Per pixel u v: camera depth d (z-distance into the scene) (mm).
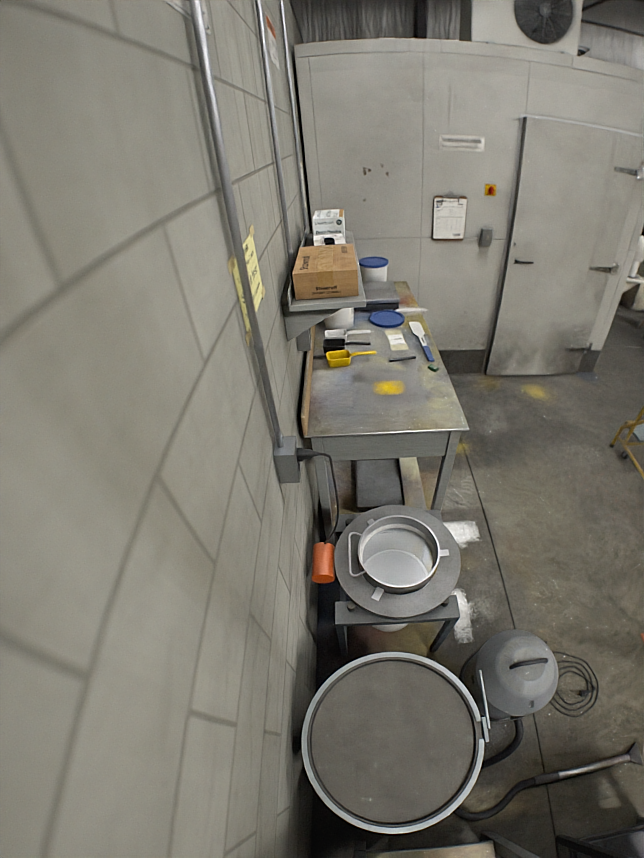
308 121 1852
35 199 184
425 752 782
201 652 421
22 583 177
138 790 235
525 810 1023
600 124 1672
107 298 278
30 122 164
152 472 354
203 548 469
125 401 310
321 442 1494
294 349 1434
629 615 1535
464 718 833
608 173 1846
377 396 1581
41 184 186
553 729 1239
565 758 1138
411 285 2623
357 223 2315
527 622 1624
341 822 1088
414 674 942
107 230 269
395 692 911
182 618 385
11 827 117
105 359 280
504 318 2711
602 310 2630
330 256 1174
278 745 744
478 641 1597
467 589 1802
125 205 292
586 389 2894
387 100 1748
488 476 2329
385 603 1249
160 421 376
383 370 1717
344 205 2230
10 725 142
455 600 1273
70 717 189
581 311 2605
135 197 307
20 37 135
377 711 877
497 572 1848
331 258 1157
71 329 235
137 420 330
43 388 209
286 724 855
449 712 851
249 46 696
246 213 733
